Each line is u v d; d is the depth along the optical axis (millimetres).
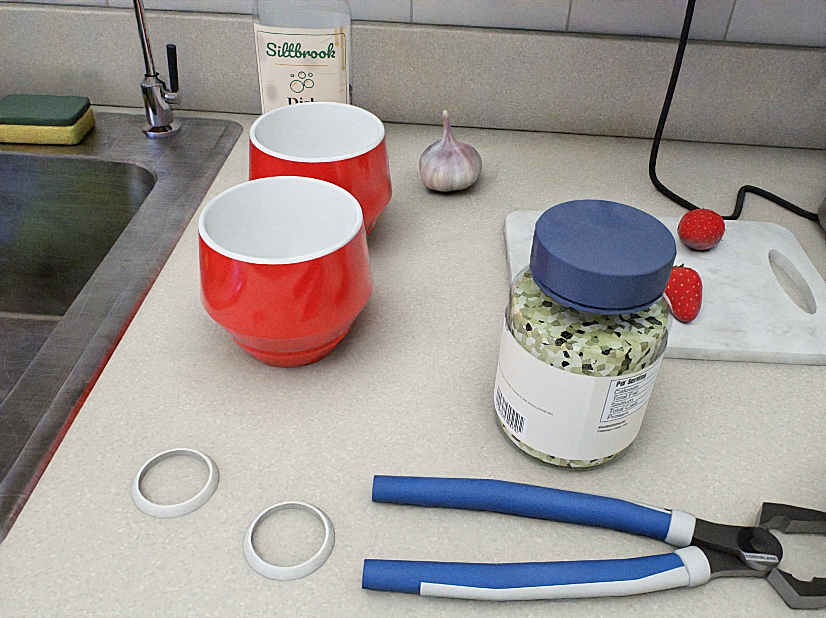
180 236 604
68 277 783
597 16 713
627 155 743
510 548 387
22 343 781
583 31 723
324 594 364
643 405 409
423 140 755
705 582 367
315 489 413
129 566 372
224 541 385
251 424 449
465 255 596
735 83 730
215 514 398
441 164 645
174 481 414
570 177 704
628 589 359
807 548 392
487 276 575
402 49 734
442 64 741
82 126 725
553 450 414
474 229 627
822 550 392
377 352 503
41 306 808
